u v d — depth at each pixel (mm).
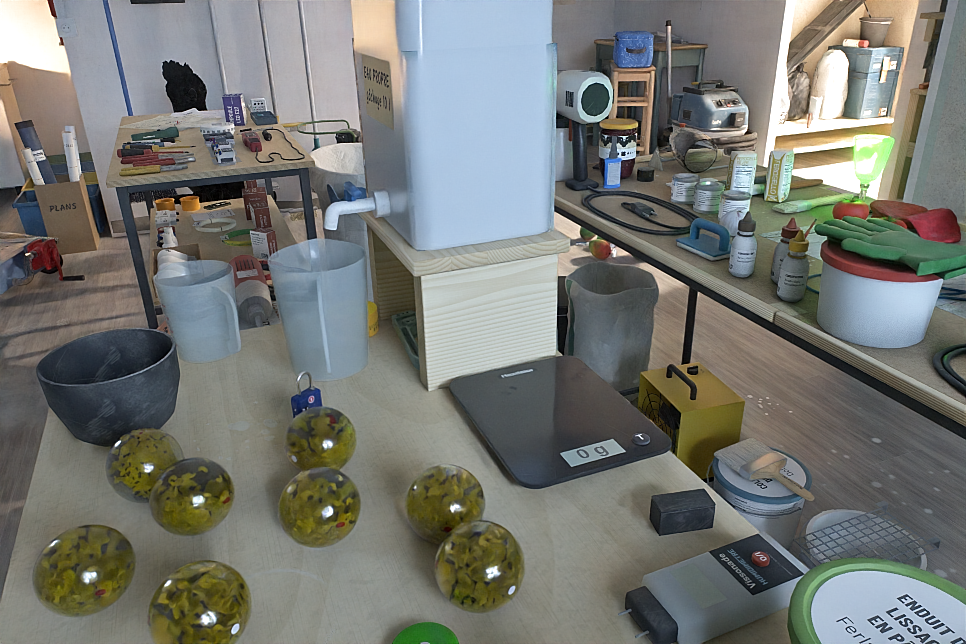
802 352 2600
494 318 857
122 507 680
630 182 1647
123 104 3737
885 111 5262
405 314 1028
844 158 5333
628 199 1520
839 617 426
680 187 1469
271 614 560
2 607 573
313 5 3902
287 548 626
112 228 3937
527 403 799
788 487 1603
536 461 702
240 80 3903
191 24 3718
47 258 3240
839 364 945
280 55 3932
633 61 4458
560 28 5854
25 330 2890
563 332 2483
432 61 725
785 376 2446
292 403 772
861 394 2333
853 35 5394
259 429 795
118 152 2058
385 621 552
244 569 604
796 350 2614
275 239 2309
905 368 847
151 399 752
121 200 1873
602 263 2337
